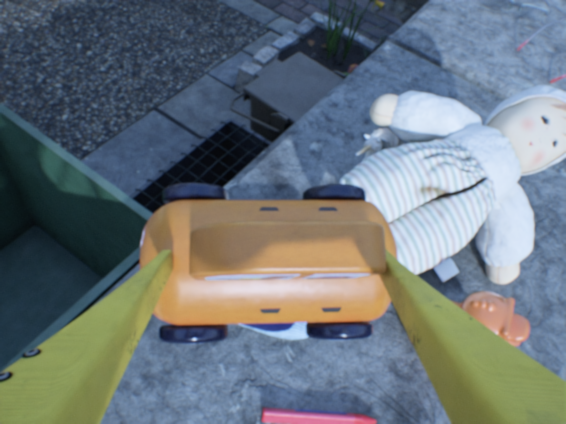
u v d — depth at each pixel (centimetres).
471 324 10.9
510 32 85.1
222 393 41.5
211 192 19.2
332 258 14.1
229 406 41.0
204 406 40.6
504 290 51.9
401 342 46.6
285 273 14.0
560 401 8.0
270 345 44.6
